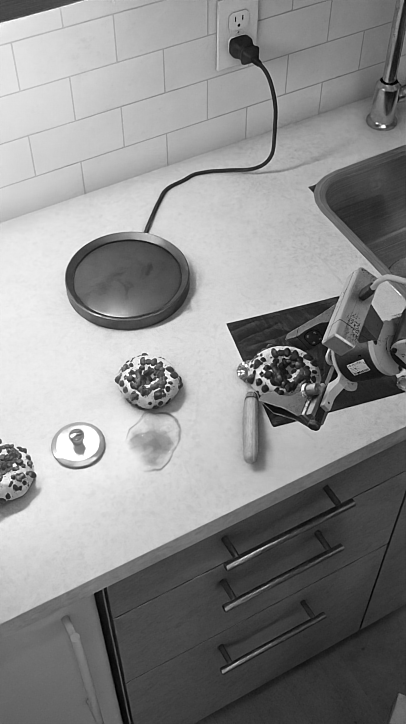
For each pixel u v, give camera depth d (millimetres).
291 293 1289
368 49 1516
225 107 1448
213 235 1367
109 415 1150
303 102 1527
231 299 1281
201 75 1378
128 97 1338
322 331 1004
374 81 1578
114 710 1414
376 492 1320
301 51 1445
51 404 1161
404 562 1631
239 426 1139
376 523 1413
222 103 1439
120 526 1047
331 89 1539
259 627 1484
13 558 1021
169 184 1444
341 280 1306
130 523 1050
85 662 1112
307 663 1863
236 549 1212
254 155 1492
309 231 1373
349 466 1139
